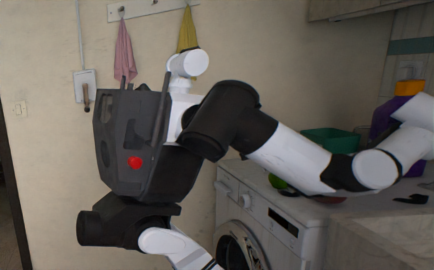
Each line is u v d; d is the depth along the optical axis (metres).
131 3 1.233
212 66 1.274
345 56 1.185
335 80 1.217
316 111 1.265
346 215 0.746
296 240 0.852
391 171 0.567
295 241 0.857
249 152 0.633
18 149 1.549
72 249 1.695
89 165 1.513
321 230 0.803
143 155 0.795
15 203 1.643
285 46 1.207
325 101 1.247
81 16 1.295
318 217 0.809
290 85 1.249
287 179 0.632
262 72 1.251
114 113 0.771
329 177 0.580
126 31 1.247
